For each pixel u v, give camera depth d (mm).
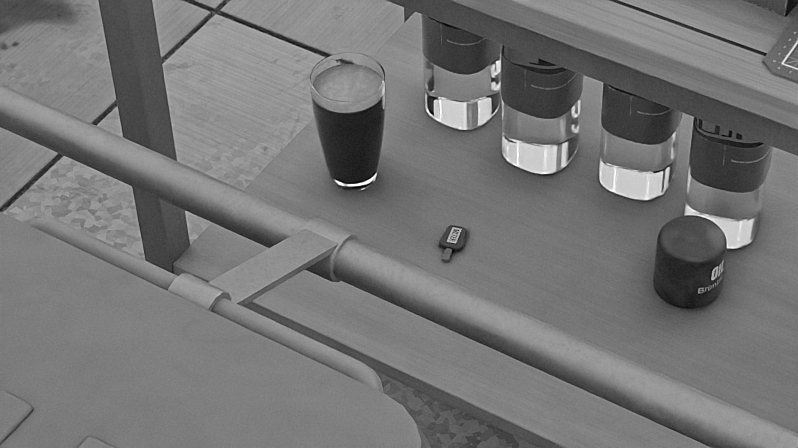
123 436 1183
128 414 1196
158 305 1284
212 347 1248
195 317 1278
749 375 2052
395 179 2280
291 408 1202
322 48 2857
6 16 2931
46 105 1625
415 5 1694
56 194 2656
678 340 2090
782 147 1558
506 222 2224
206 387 1214
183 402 1204
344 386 1234
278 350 1259
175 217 2164
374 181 2279
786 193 2244
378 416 1214
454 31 2222
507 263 2179
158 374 1222
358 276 1484
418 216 2236
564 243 2198
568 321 2114
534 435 2010
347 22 2898
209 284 1359
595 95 2374
